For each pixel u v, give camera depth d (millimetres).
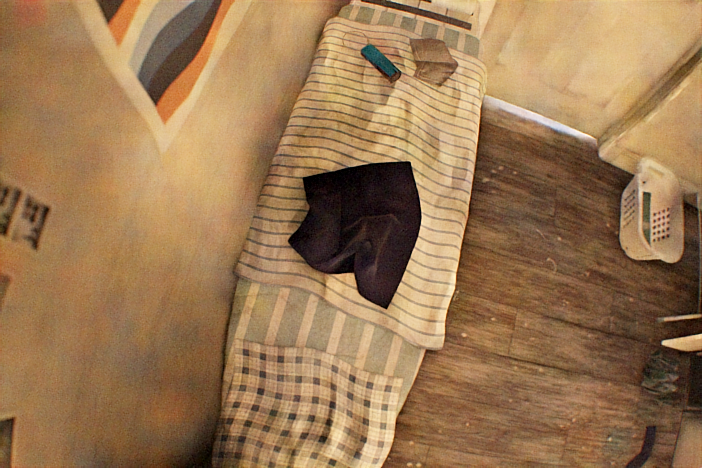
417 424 1476
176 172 526
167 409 702
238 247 922
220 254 810
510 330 1567
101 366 442
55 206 301
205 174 625
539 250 1649
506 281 1614
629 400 1493
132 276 480
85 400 413
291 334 701
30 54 215
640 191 1485
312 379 683
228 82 595
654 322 1580
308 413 669
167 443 733
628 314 1588
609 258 1649
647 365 1497
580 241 1664
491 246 1647
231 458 642
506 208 1689
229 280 920
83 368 401
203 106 541
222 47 512
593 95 1525
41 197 279
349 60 837
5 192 235
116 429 505
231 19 506
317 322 707
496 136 1773
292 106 1023
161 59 388
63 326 352
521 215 1684
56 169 292
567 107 1668
